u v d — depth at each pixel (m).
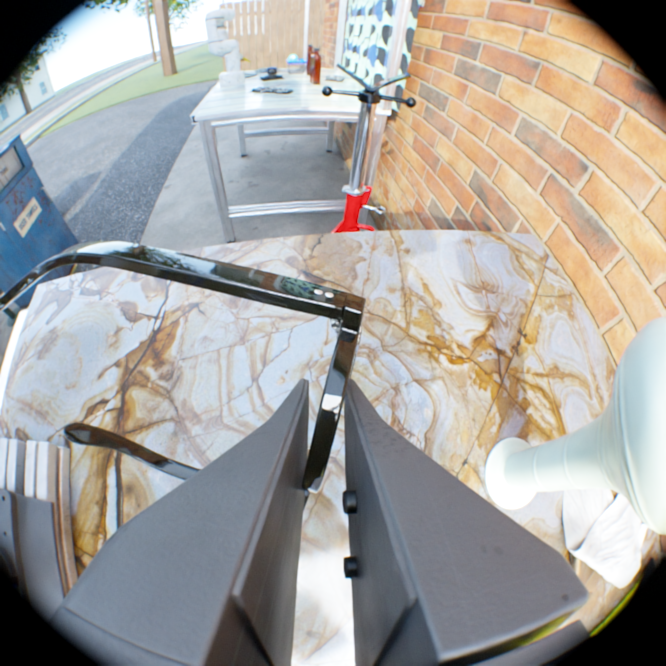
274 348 0.307
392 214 1.393
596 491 0.209
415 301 0.354
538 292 0.387
